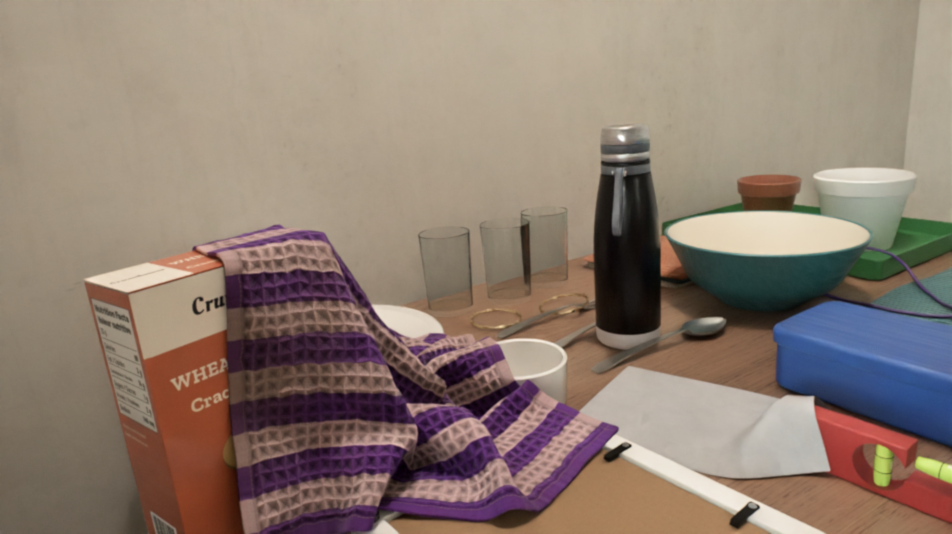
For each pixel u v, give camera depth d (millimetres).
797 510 434
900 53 1564
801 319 598
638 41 1099
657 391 609
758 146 1332
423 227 941
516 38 966
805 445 472
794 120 1383
